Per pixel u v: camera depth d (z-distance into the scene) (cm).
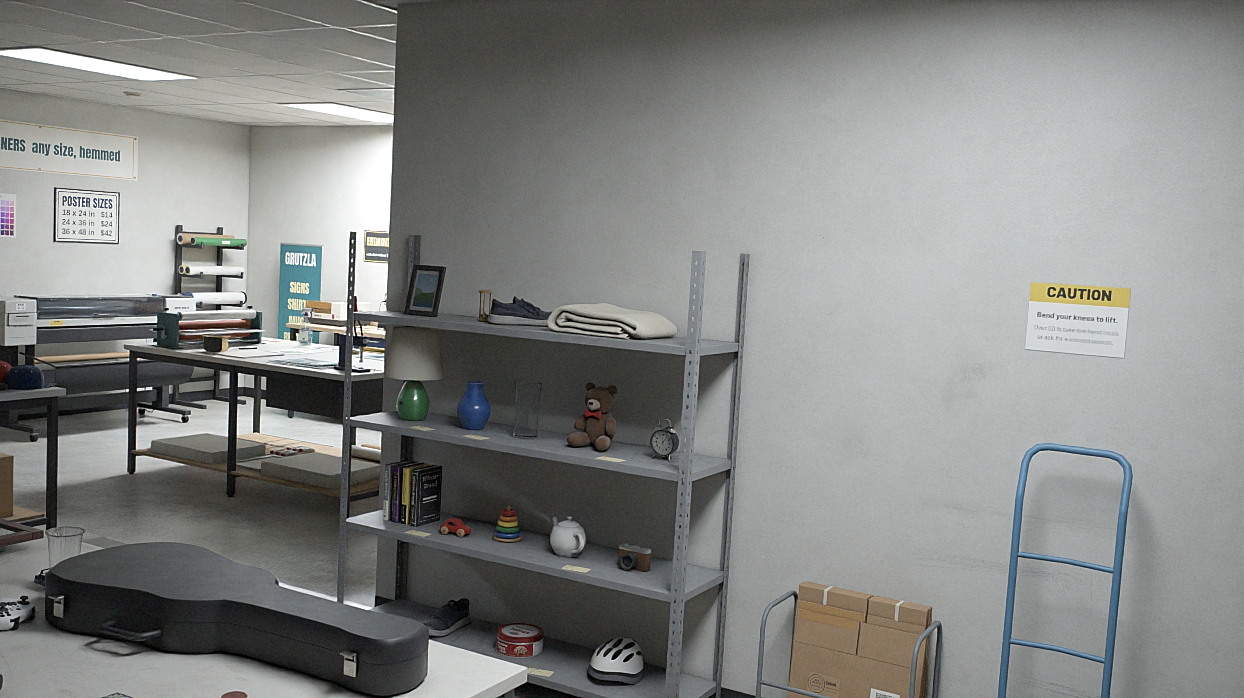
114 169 1022.6
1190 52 345.3
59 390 598.7
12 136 938.8
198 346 787.7
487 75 476.3
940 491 389.8
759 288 419.6
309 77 756.9
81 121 991.0
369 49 627.0
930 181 386.4
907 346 393.1
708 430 432.9
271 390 721.7
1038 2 366.3
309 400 705.5
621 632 456.8
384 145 1063.8
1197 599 351.6
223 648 258.2
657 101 436.9
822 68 403.4
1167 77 348.7
